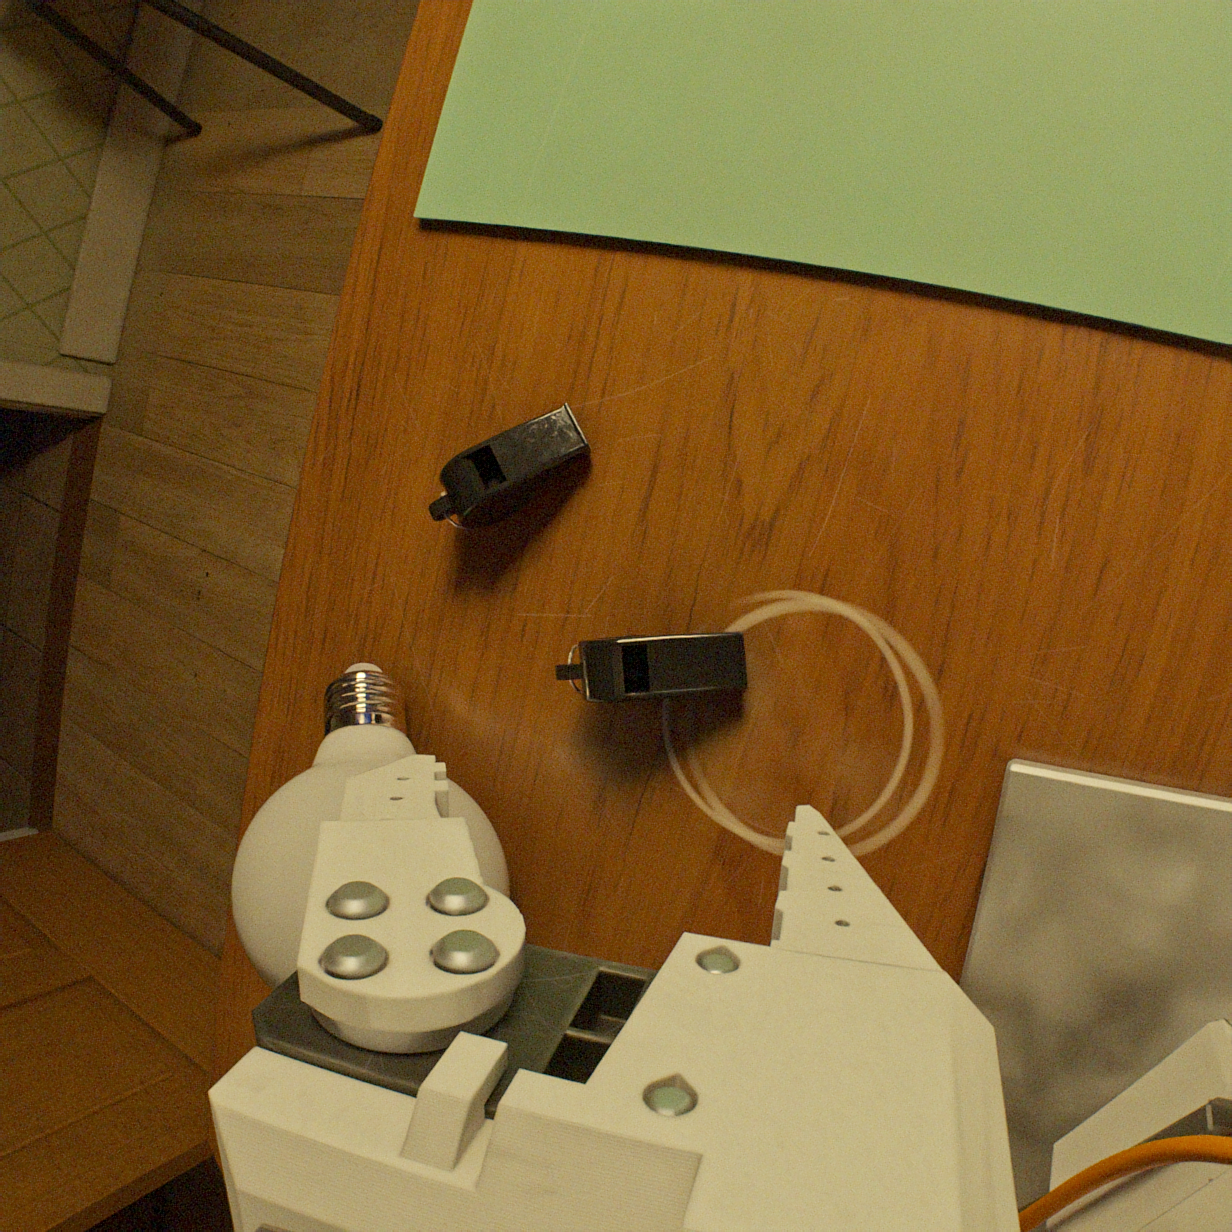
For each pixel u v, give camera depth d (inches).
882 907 4.39
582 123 10.22
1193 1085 5.49
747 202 9.30
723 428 9.64
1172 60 7.28
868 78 8.64
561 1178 2.43
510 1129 2.53
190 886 60.16
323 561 12.43
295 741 12.78
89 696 65.49
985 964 8.05
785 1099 2.63
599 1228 2.33
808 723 9.25
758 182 9.24
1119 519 7.81
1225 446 7.35
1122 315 7.63
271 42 55.29
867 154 8.68
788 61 9.03
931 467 8.62
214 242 57.68
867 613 8.95
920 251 8.48
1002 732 8.34
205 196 58.26
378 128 50.32
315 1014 3.10
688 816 9.90
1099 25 7.56
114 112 56.41
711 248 9.51
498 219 10.79
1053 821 7.77
